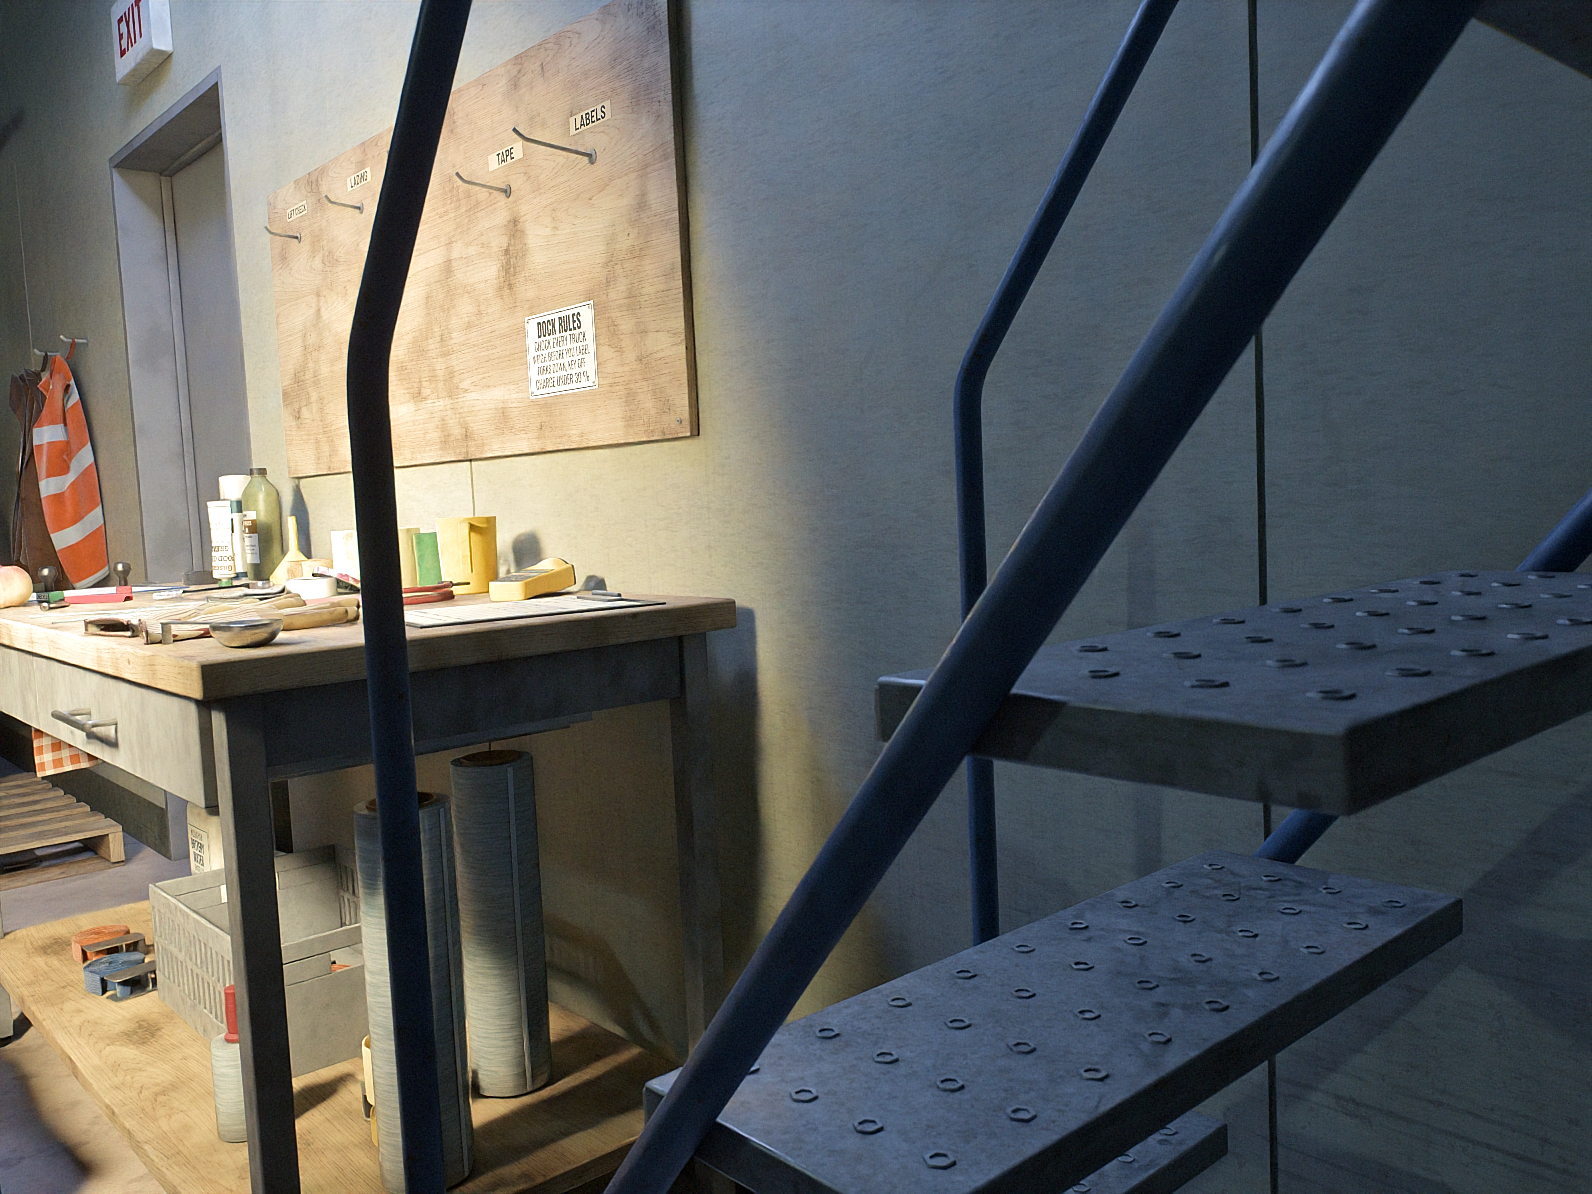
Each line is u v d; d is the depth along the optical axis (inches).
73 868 150.83
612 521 77.29
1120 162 49.17
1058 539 16.80
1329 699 16.95
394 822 33.78
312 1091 71.98
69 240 164.57
